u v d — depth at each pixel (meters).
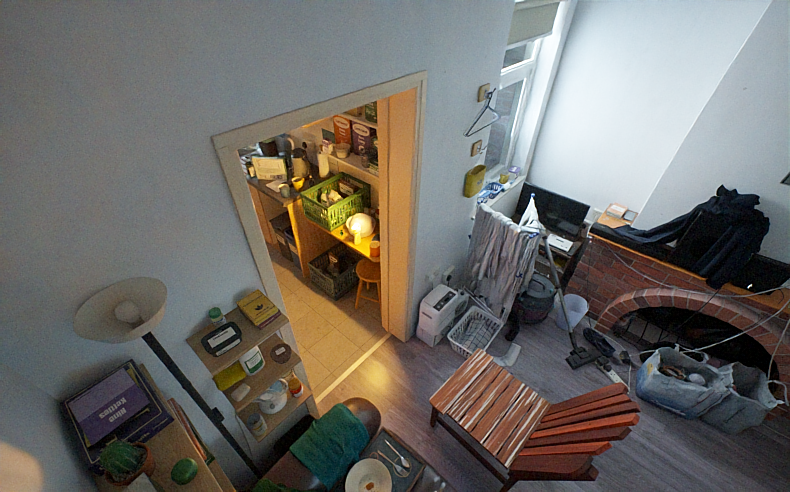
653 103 2.451
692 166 2.229
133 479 0.814
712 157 2.144
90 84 0.749
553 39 2.547
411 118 1.658
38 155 0.739
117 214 0.895
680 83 2.309
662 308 2.838
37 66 0.685
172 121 0.894
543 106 2.889
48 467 0.736
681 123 2.404
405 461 1.749
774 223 2.112
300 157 2.984
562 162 3.085
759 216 1.985
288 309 3.145
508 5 1.820
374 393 2.548
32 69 0.682
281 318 1.303
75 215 0.831
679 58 2.256
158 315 0.884
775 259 2.192
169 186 0.960
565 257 3.305
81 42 0.713
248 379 1.411
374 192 2.942
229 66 0.937
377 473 1.704
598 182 2.961
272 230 3.511
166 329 1.155
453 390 2.111
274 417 1.606
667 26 2.222
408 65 1.458
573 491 2.082
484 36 1.782
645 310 2.985
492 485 2.103
